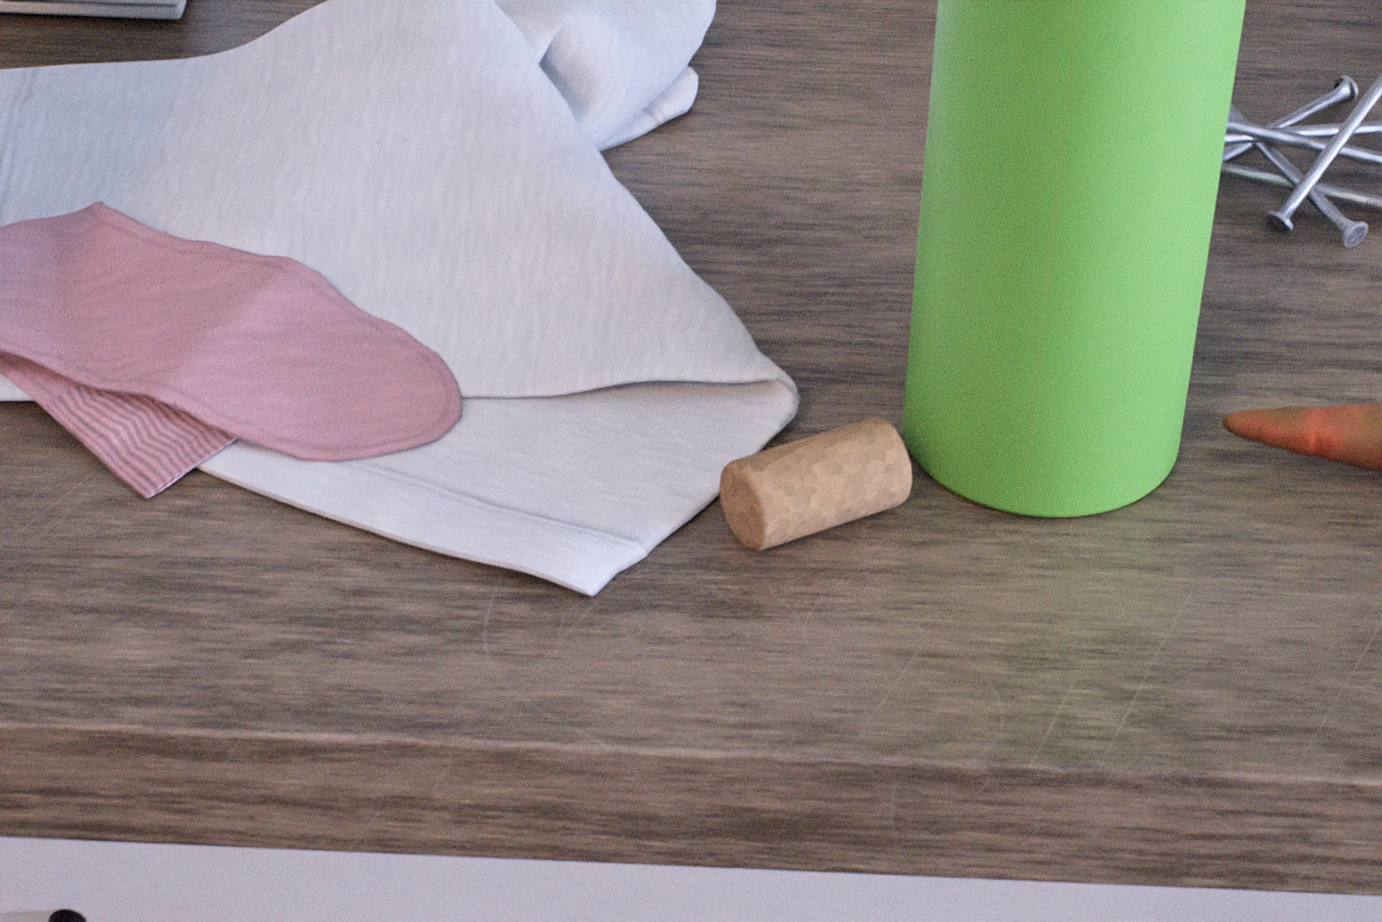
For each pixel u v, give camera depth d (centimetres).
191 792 76.8
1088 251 78.0
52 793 77.0
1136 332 79.8
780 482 80.4
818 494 80.7
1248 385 88.0
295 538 81.5
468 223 89.3
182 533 81.5
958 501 83.5
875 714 76.8
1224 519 83.2
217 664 77.6
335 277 88.1
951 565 81.4
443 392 85.5
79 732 75.8
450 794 76.6
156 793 76.9
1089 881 77.6
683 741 75.8
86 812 77.3
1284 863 77.1
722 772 75.9
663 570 80.9
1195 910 80.9
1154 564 81.7
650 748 75.7
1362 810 76.0
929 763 75.6
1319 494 84.2
